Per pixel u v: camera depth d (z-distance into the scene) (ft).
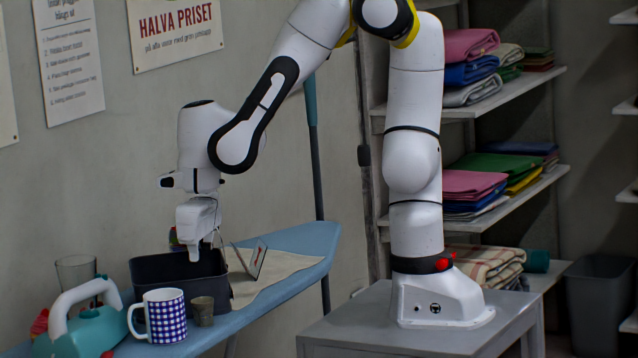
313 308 14.001
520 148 16.467
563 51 16.679
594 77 16.575
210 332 9.699
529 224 17.238
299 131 13.605
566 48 16.653
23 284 10.220
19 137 10.113
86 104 10.740
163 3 11.545
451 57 14.249
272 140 13.173
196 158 9.493
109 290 9.586
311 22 9.196
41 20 10.247
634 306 17.022
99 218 10.959
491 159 16.238
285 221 13.448
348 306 10.111
